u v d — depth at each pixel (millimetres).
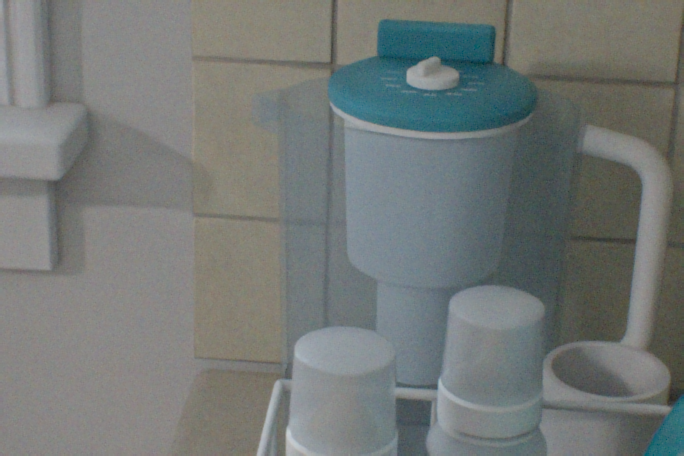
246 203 1081
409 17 1020
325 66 1040
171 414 1155
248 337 1121
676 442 741
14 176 1011
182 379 1143
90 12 1041
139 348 1136
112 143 1076
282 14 1027
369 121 879
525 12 1013
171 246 1102
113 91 1061
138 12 1038
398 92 890
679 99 1027
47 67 1050
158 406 1154
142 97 1061
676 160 1043
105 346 1138
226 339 1123
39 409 1163
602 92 1029
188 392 1147
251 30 1033
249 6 1026
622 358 949
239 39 1036
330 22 1026
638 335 963
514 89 902
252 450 1026
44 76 1044
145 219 1096
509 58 1026
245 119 1057
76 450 1174
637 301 955
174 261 1107
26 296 1127
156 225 1097
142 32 1043
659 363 930
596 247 1072
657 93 1026
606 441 898
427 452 805
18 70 1040
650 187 926
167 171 1080
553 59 1023
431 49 943
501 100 885
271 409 833
